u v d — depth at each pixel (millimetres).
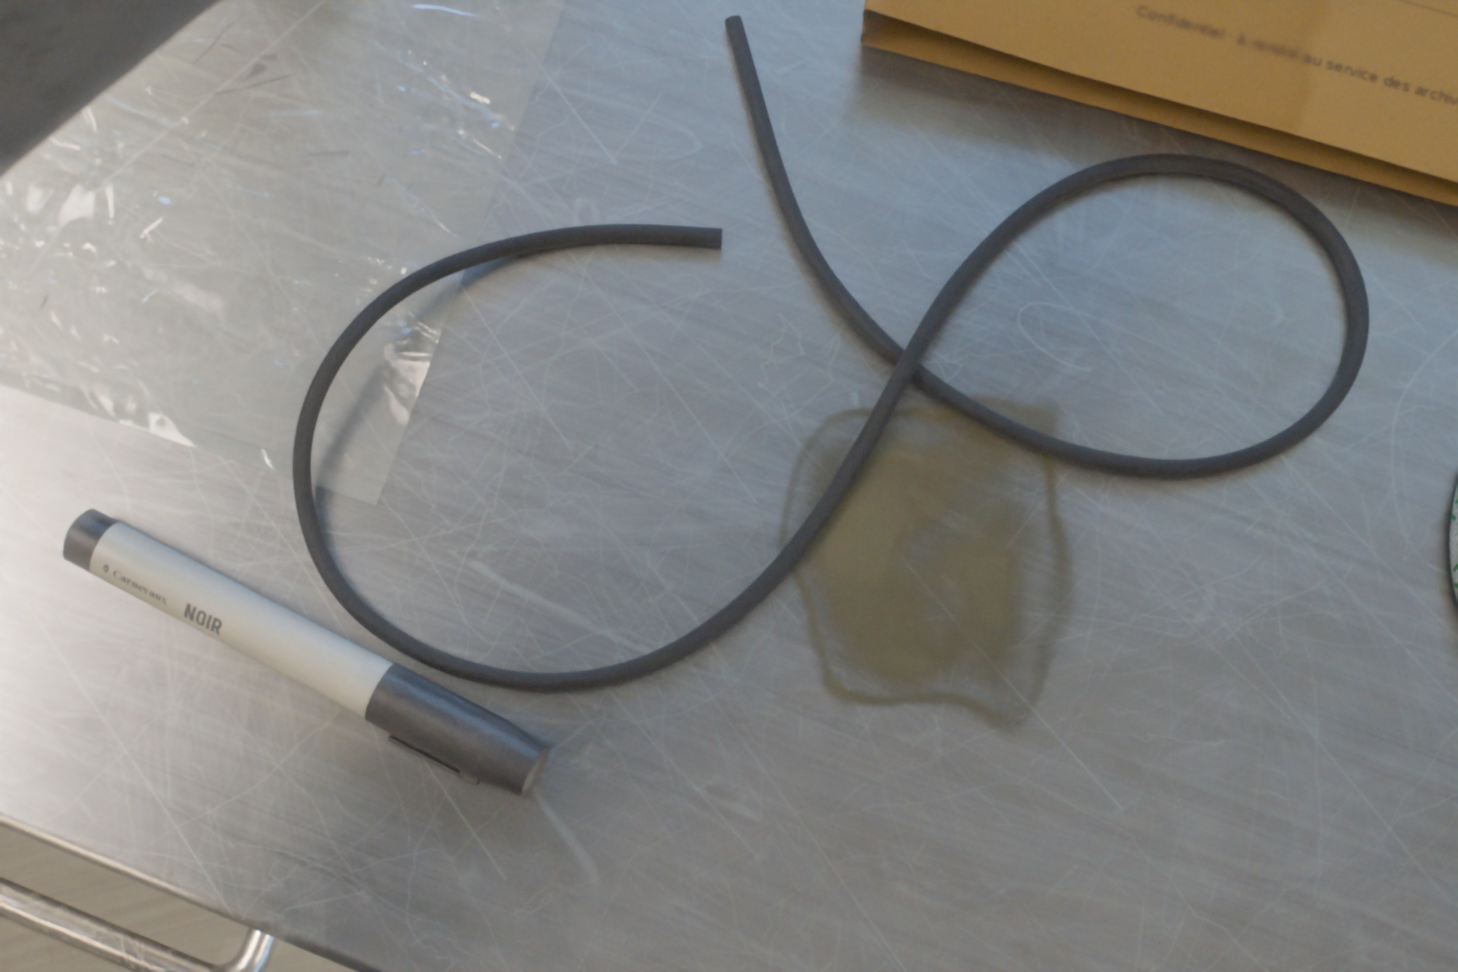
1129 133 555
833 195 552
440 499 535
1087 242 548
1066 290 545
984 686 521
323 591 530
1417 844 511
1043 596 526
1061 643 524
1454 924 506
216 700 524
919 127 556
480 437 538
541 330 545
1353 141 534
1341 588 526
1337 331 541
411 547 532
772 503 533
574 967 507
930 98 558
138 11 168
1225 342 541
